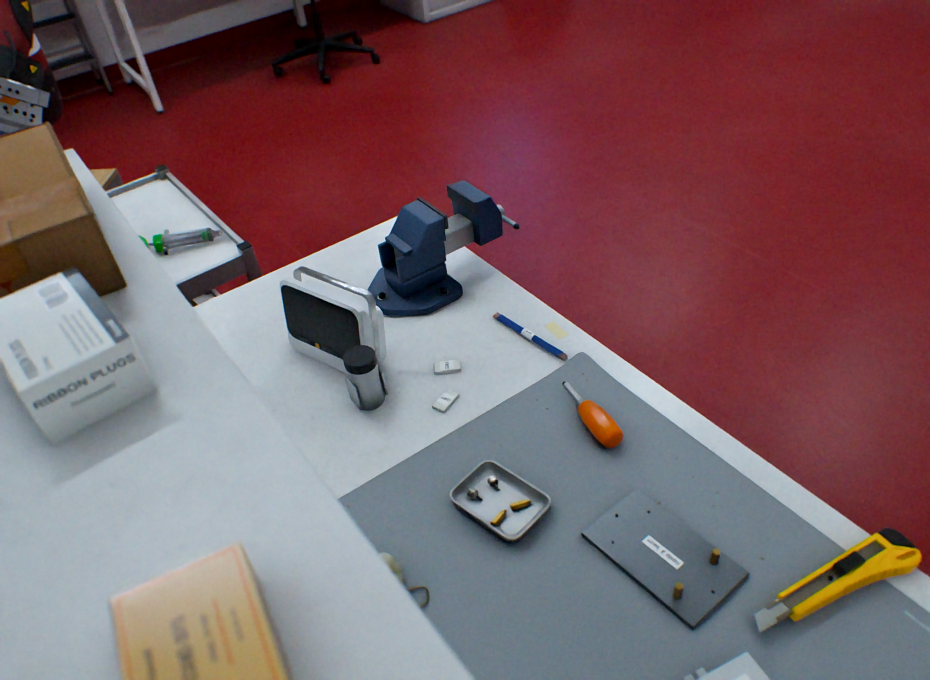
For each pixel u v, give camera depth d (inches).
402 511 37.46
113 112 170.33
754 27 170.16
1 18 50.82
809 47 159.28
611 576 33.72
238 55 189.45
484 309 48.66
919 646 30.12
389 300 49.43
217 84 176.58
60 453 23.76
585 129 141.96
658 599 32.53
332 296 42.87
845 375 89.56
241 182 139.87
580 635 31.84
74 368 23.25
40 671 18.37
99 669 18.26
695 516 35.59
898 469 79.05
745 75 152.34
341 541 20.29
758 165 126.40
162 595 17.55
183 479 22.47
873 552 32.71
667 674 30.28
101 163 151.60
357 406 42.86
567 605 32.90
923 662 29.65
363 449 40.83
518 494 37.33
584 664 30.91
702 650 30.86
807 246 108.73
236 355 47.70
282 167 142.67
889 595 31.80
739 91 147.33
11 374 23.13
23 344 24.19
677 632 31.52
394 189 132.42
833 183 120.16
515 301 48.95
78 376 23.46
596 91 153.67
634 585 33.29
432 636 18.04
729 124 137.89
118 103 173.96
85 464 23.31
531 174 131.59
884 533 33.20
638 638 31.50
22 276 27.91
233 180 140.76
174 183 69.09
